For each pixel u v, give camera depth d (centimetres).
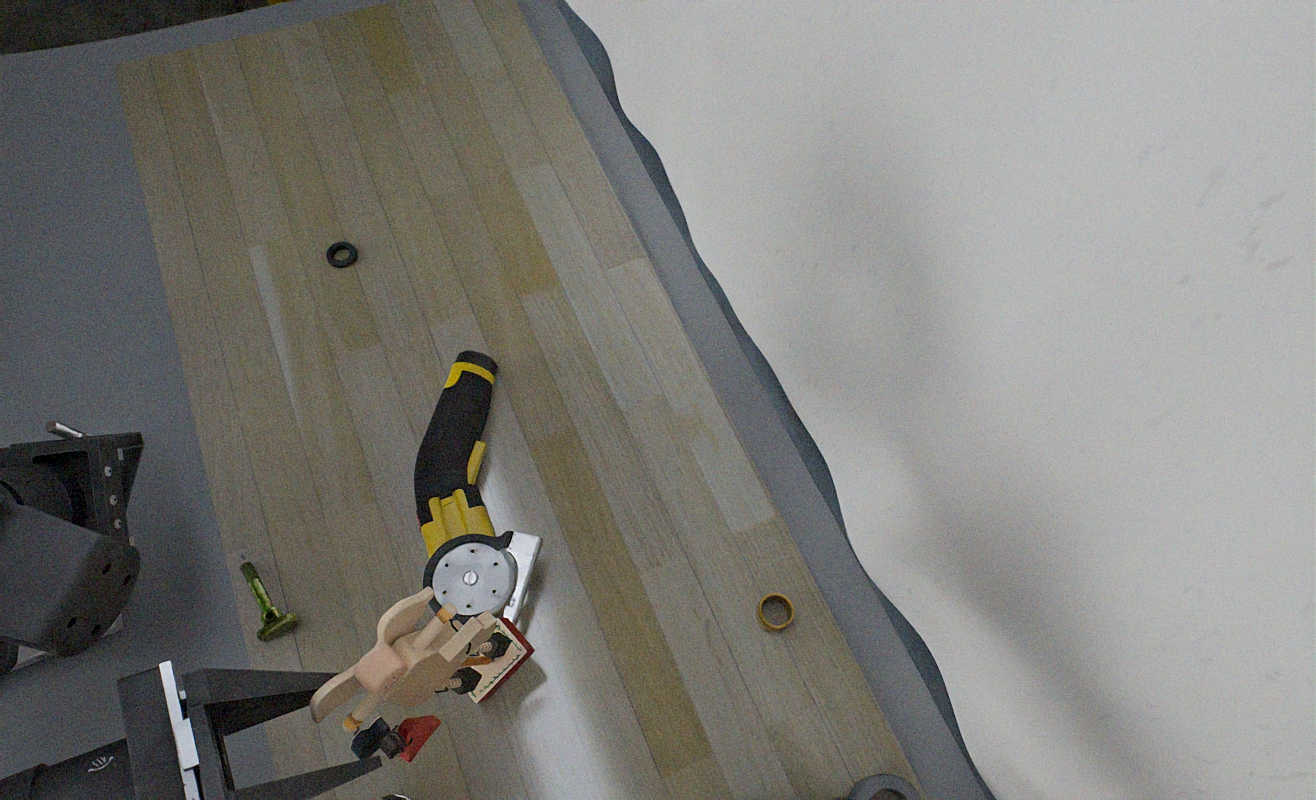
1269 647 36.2
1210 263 32.8
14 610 39.6
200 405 77.3
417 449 76.9
